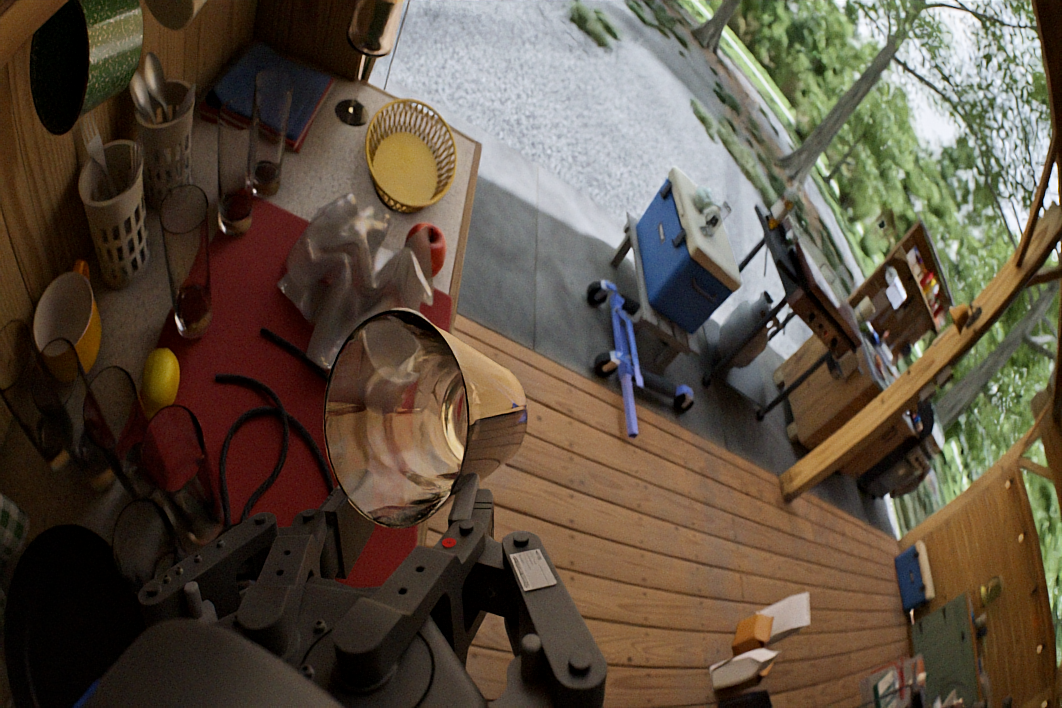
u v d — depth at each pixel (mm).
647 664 1660
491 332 2023
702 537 2162
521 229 2479
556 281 2432
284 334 543
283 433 480
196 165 562
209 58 600
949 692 2507
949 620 2823
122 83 222
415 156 833
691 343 2382
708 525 2227
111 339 393
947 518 3465
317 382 542
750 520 2461
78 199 346
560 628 96
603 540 1835
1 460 236
